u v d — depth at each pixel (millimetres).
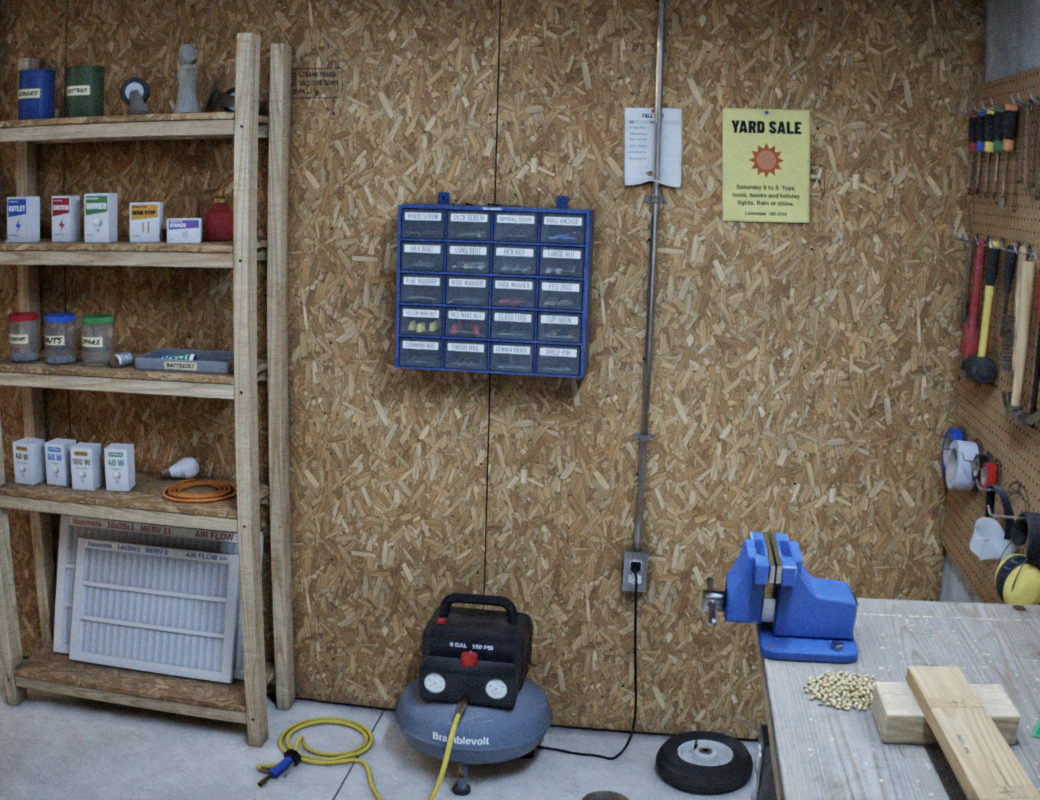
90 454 2904
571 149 2777
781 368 2799
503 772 2847
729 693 2991
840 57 2623
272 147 2829
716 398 2841
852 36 2607
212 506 2831
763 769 1282
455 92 2795
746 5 2635
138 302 3044
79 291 3067
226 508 2819
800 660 1407
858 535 2849
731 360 2816
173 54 2890
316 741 2974
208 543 3104
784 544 1486
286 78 2812
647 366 2836
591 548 2972
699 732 2923
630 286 2821
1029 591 1931
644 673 3018
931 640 1469
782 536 1521
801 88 2654
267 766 2803
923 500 2803
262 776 2772
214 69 2880
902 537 2831
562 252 2673
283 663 3114
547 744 3002
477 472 2981
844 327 2753
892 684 1249
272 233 2874
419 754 2928
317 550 3100
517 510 2984
